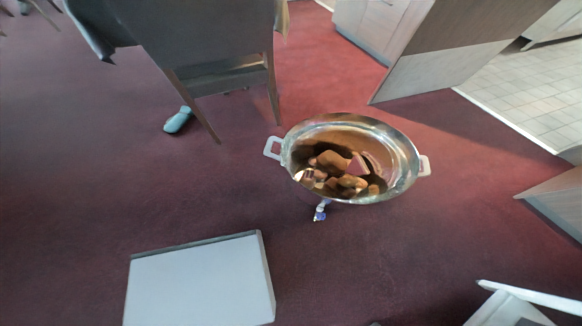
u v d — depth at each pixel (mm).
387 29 1526
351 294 792
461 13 900
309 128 871
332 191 904
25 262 798
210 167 1089
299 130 830
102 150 1116
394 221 969
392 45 1551
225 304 631
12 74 1446
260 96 1446
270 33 738
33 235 854
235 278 672
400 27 1430
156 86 1451
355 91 1535
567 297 823
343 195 892
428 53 1095
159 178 1036
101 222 898
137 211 934
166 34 589
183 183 1027
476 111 1472
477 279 844
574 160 1215
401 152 802
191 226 908
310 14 2316
